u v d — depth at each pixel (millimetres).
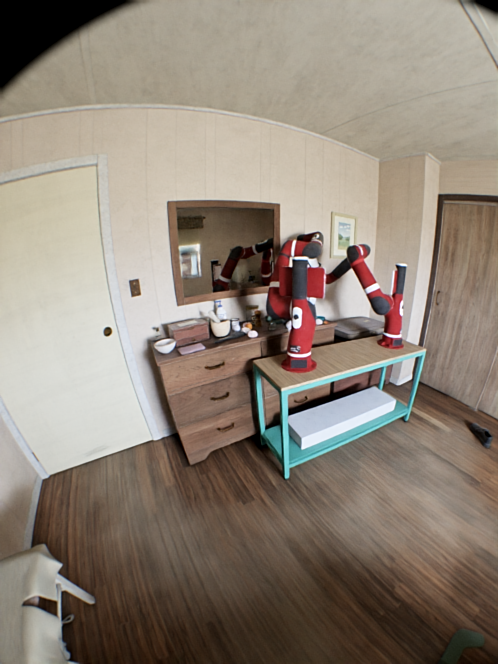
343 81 773
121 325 1378
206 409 1539
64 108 528
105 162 859
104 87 524
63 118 566
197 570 1018
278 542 1198
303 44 509
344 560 1104
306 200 1738
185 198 1262
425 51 448
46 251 900
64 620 595
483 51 339
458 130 1033
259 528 1269
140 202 1116
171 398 1364
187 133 1032
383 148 1612
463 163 1485
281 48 533
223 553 1119
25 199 680
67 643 517
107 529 1120
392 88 773
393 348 1744
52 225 857
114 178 948
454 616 769
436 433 1982
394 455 1776
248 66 645
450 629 719
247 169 1374
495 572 910
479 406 2253
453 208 1784
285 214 1706
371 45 481
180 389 1378
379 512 1356
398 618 814
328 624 820
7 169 522
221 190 1362
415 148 1490
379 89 804
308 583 1000
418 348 1786
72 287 1093
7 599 350
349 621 827
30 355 1054
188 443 1556
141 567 972
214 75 679
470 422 2100
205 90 795
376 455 1783
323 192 1780
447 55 433
